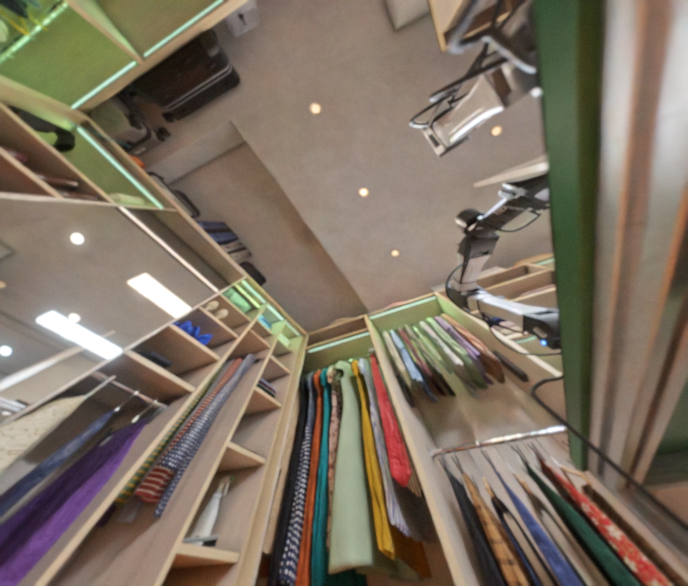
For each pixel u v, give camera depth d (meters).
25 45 0.950
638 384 0.198
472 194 1.620
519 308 0.460
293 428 1.132
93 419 0.790
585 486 0.608
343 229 1.748
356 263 1.915
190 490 0.662
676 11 0.088
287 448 1.026
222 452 0.762
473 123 0.320
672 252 0.126
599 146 0.128
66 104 1.058
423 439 0.942
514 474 0.709
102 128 1.126
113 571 0.536
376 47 1.199
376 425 0.948
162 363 0.799
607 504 0.576
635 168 0.123
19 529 0.458
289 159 1.480
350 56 1.217
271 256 2.205
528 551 0.718
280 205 1.939
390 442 0.816
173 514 0.612
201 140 1.441
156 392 0.799
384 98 1.316
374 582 0.783
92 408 0.804
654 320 0.155
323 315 2.635
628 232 0.143
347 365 1.422
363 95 1.307
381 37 1.179
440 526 0.548
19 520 0.482
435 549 0.798
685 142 0.100
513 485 0.872
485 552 0.524
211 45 0.972
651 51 0.097
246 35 1.167
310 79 1.265
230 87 1.225
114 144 1.143
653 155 0.116
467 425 1.140
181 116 1.284
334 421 1.062
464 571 0.495
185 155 1.531
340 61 1.227
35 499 0.523
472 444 0.856
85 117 1.070
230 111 1.338
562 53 0.113
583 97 0.117
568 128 0.129
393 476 0.713
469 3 0.101
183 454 0.697
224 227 1.791
